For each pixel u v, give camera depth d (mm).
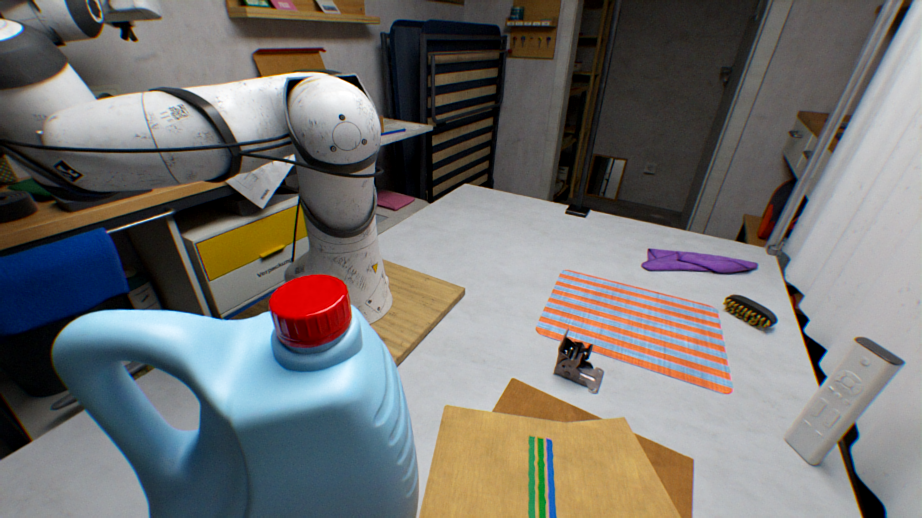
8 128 411
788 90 1647
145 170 425
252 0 1190
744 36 2279
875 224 570
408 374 579
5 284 641
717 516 415
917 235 482
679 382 576
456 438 486
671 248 946
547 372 588
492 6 2154
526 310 720
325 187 510
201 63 1178
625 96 2902
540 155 2368
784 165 1758
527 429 498
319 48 1463
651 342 648
